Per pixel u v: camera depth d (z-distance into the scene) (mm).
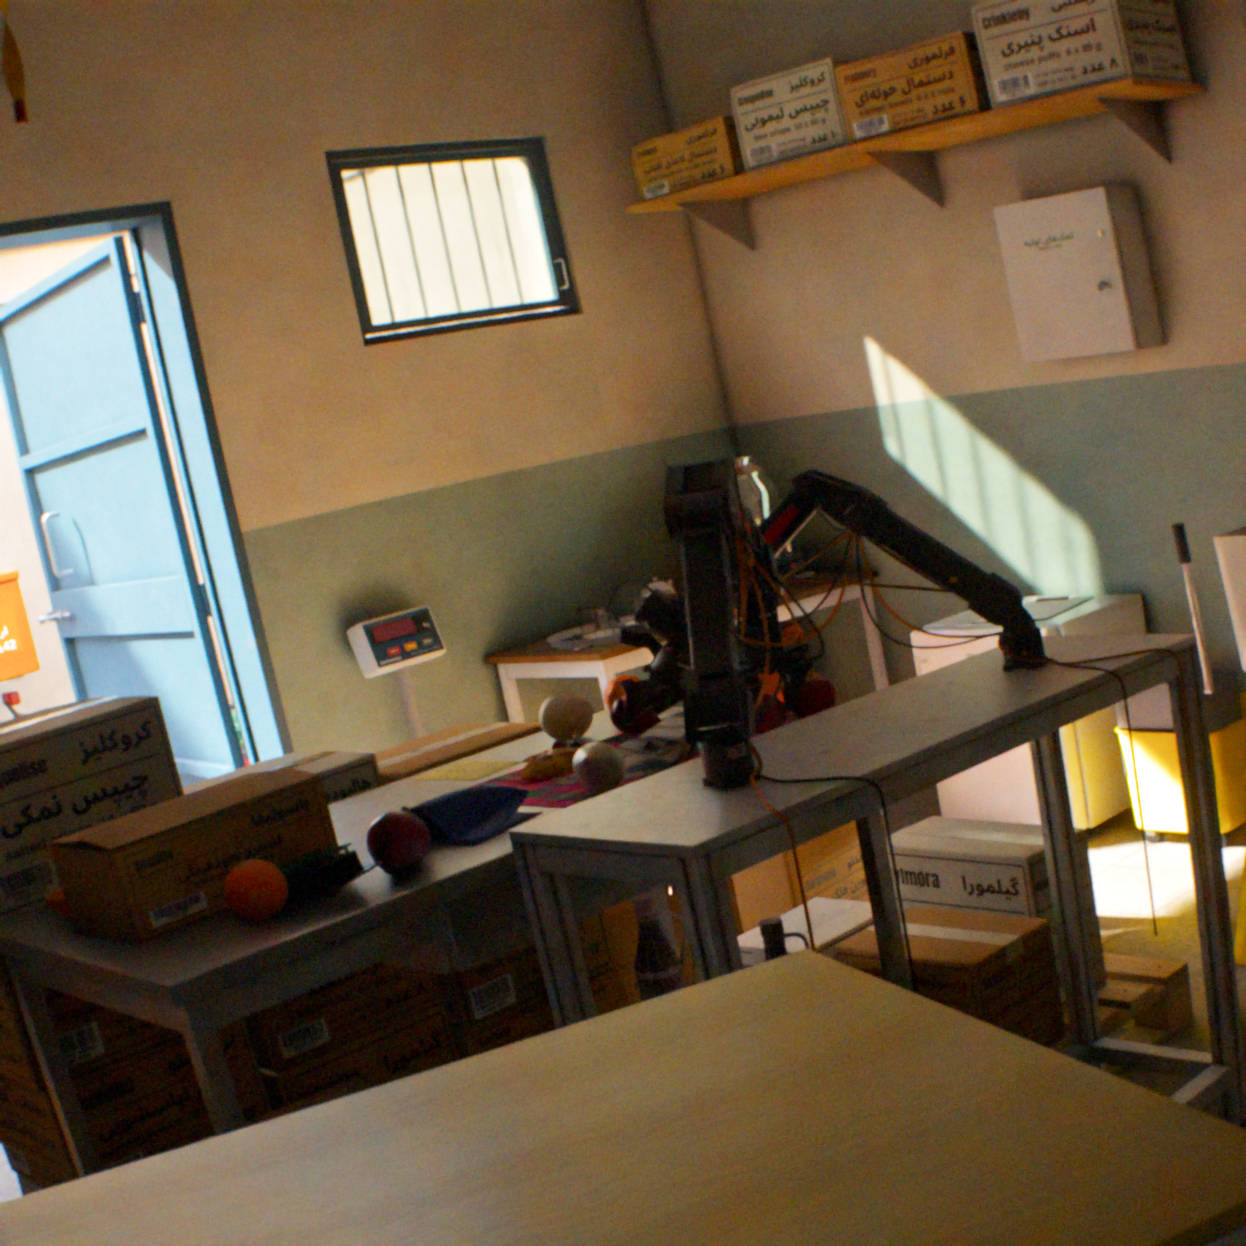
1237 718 4333
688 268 5445
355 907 2060
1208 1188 944
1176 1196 943
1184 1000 3313
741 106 4699
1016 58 4034
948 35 4139
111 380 4671
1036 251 4431
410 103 4673
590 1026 1384
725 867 1966
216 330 4344
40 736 2424
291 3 4368
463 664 4980
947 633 4672
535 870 2143
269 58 4346
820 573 5578
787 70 4557
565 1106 1233
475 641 5002
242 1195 1170
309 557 4605
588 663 4749
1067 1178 991
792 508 2565
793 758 2261
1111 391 4599
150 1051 2581
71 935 2177
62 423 5062
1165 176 4237
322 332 4564
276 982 2000
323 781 2780
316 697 4656
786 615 5171
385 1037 2889
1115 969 3348
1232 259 4197
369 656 4624
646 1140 1152
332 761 2843
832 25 4769
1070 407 4710
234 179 4325
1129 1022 3402
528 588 5117
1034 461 4859
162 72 4136
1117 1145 1019
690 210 5100
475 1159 1169
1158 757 4353
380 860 2162
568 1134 1184
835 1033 1278
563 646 4878
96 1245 1123
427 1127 1237
